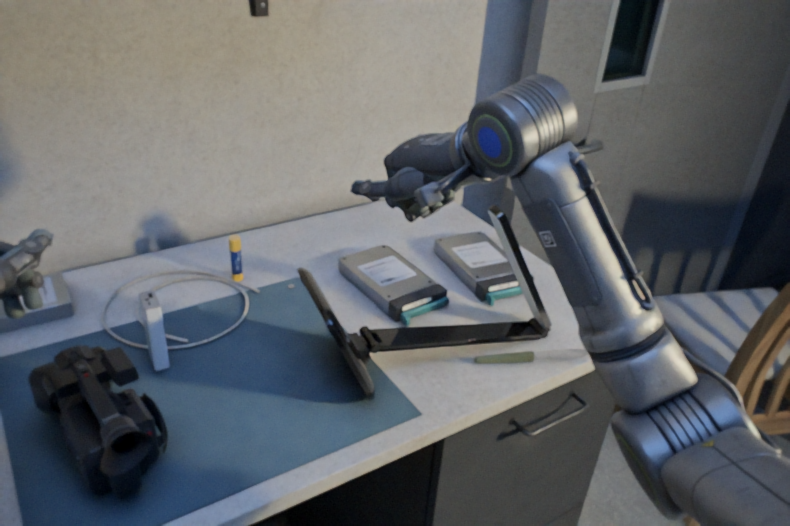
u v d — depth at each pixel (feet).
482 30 4.662
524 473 3.722
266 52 3.888
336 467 2.697
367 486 4.060
